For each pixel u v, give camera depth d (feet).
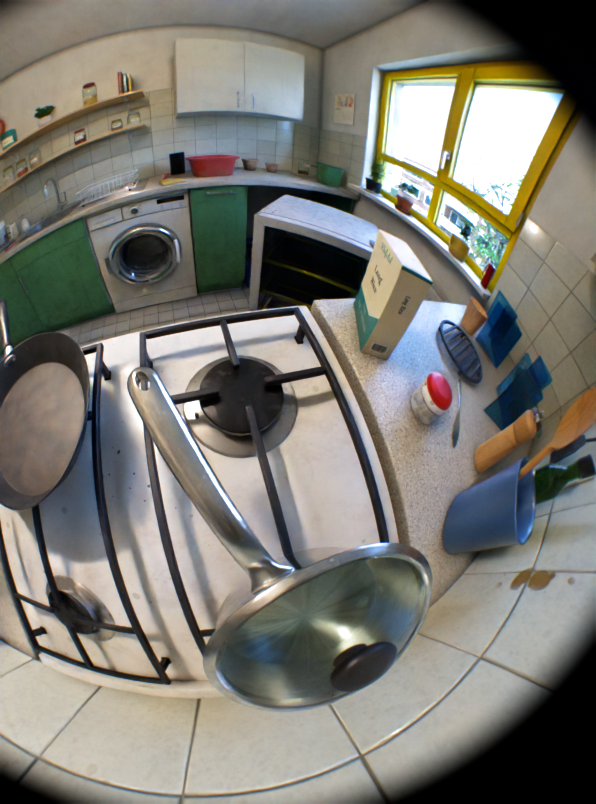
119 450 0.929
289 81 1.182
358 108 1.337
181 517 0.802
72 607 0.449
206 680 0.324
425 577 0.256
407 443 0.889
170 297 5.520
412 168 1.716
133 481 0.866
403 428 0.929
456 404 0.973
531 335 0.741
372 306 1.018
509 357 1.245
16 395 0.881
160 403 0.539
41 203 3.263
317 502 0.820
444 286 2.446
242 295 5.756
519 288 0.758
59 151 2.138
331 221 2.480
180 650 0.450
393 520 0.734
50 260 3.514
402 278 0.723
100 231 3.567
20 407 0.848
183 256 4.664
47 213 3.648
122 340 1.223
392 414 0.968
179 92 1.456
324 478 0.867
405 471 0.823
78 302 4.698
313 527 0.769
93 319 5.492
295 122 2.834
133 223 3.682
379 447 0.953
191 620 0.477
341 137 2.571
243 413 0.922
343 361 1.180
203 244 4.431
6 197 2.302
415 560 0.296
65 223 2.949
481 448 0.728
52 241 3.178
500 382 1.049
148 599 0.603
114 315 5.524
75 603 0.470
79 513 0.774
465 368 1.047
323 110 2.186
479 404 0.957
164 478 0.878
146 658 0.389
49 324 4.850
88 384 0.760
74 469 0.873
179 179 3.252
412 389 1.034
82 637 0.386
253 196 5.140
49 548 0.654
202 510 0.445
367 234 2.396
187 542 0.751
